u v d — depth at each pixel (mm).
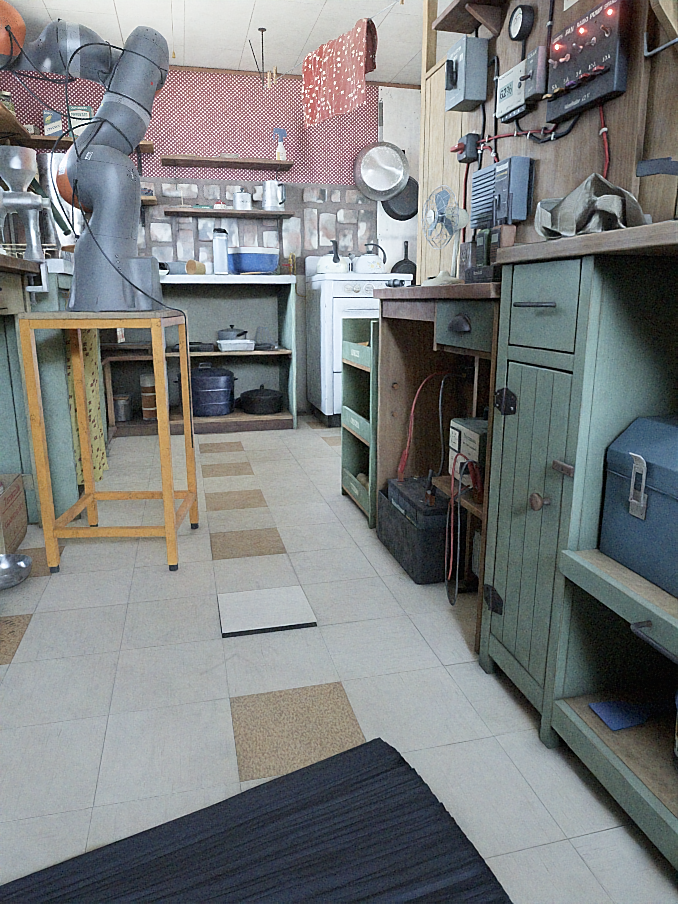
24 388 2014
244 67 3693
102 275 1675
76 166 1625
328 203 4047
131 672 1304
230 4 2892
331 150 3980
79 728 1131
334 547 1965
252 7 2923
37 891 803
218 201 3886
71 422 2160
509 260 1089
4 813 939
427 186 2223
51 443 2136
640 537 891
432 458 2054
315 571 1791
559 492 1001
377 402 2024
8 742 1093
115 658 1355
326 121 3933
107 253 1674
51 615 1539
